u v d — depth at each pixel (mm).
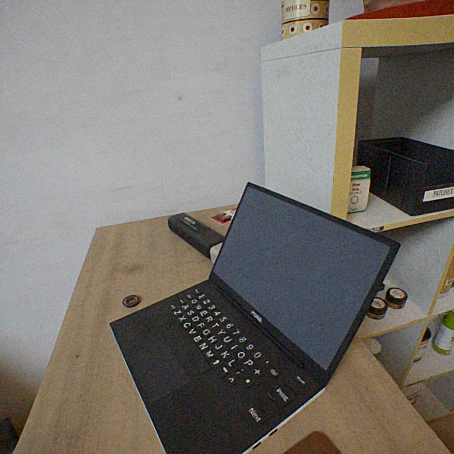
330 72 462
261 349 440
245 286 522
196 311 525
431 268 765
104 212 956
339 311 381
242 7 772
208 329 483
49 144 823
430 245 757
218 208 960
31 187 865
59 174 868
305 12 602
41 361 1182
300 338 416
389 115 820
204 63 820
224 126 916
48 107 779
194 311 525
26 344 1126
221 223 860
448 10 490
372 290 354
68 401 396
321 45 470
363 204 649
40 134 805
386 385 381
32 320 1081
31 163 834
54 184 878
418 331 846
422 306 817
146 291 613
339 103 460
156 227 875
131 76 793
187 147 921
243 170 997
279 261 476
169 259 716
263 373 400
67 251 987
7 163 818
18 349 1128
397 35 428
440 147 662
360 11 838
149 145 893
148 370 419
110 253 762
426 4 483
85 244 991
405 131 773
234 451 313
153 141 890
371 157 717
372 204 691
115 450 336
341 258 395
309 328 409
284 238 477
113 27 729
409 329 884
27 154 821
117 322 512
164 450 320
